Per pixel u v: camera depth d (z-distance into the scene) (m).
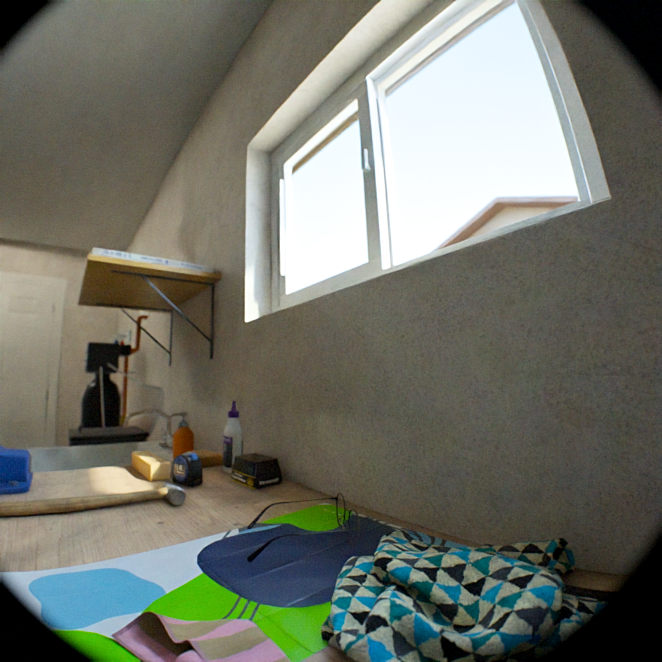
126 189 2.359
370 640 0.214
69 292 3.242
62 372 3.101
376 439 0.603
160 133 1.830
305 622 0.293
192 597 0.331
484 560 0.288
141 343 2.355
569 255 0.386
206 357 1.306
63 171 2.079
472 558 0.296
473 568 0.287
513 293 0.438
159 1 1.106
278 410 0.868
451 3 0.642
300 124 1.079
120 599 0.316
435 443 0.510
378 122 0.847
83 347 3.244
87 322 3.299
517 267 0.436
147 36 1.248
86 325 3.290
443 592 0.269
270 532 0.503
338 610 0.265
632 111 0.329
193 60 1.388
